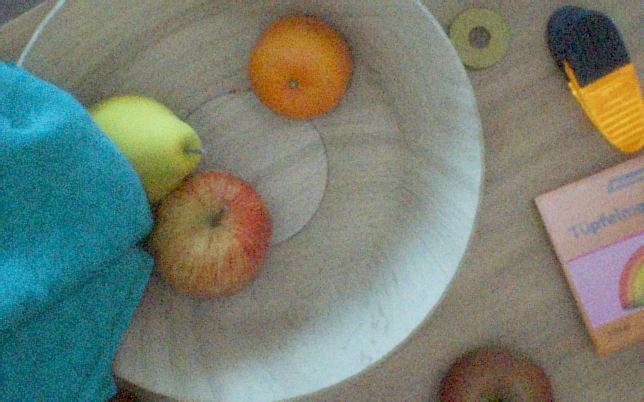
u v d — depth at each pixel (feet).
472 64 3.006
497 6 3.061
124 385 3.049
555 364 3.034
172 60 2.986
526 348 3.036
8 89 2.699
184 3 2.908
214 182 2.829
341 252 2.973
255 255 2.813
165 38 2.960
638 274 2.972
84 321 2.660
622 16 3.055
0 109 2.703
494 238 3.045
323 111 2.882
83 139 2.636
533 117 3.052
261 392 2.753
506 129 3.052
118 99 2.806
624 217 2.977
